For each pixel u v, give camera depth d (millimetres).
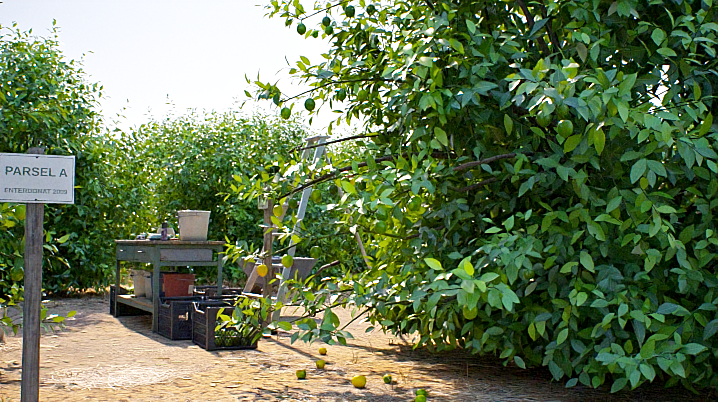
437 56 4445
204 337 6065
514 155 4299
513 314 4589
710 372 3614
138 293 8201
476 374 4753
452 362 5469
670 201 4075
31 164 3535
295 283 5531
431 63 4131
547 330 4600
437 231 4985
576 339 3977
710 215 3845
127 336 6770
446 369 5113
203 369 5080
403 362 5452
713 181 3780
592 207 3921
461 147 4606
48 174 3564
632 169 3566
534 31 4408
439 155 5074
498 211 4797
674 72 3717
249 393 4310
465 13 5129
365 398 4184
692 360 3938
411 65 4297
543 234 4523
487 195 5374
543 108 3322
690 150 3425
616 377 4051
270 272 6750
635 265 3882
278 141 13399
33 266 3529
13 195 3499
